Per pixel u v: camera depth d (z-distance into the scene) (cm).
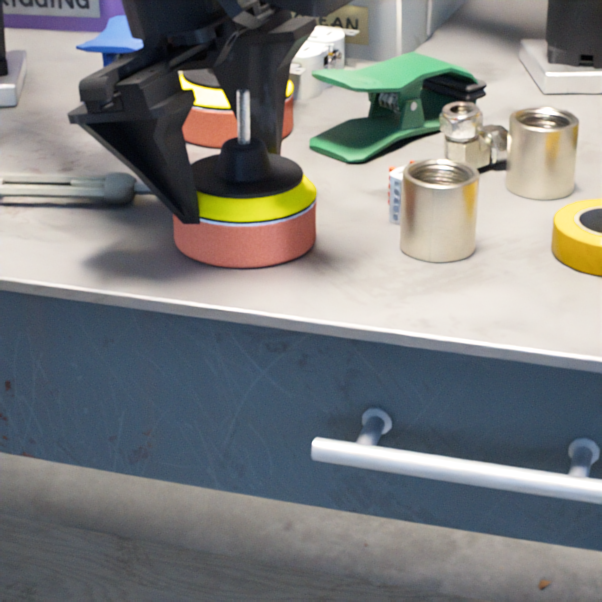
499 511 79.8
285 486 83.0
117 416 84.1
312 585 154.5
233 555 194.7
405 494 81.0
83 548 159.9
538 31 117.1
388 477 80.8
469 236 79.9
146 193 86.4
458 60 110.4
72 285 77.5
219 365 80.6
